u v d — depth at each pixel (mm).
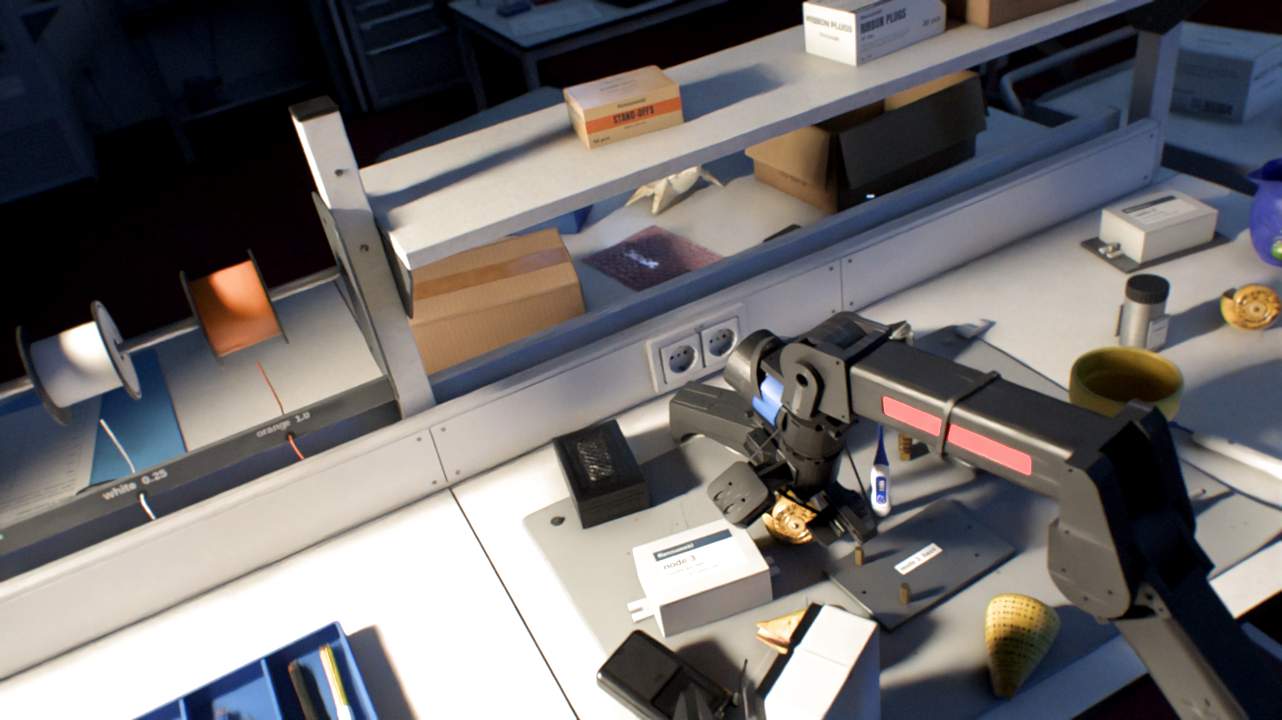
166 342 1608
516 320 1328
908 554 975
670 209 1702
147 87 5365
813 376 784
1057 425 654
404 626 1019
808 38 1203
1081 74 4136
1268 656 1681
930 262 1370
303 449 1158
